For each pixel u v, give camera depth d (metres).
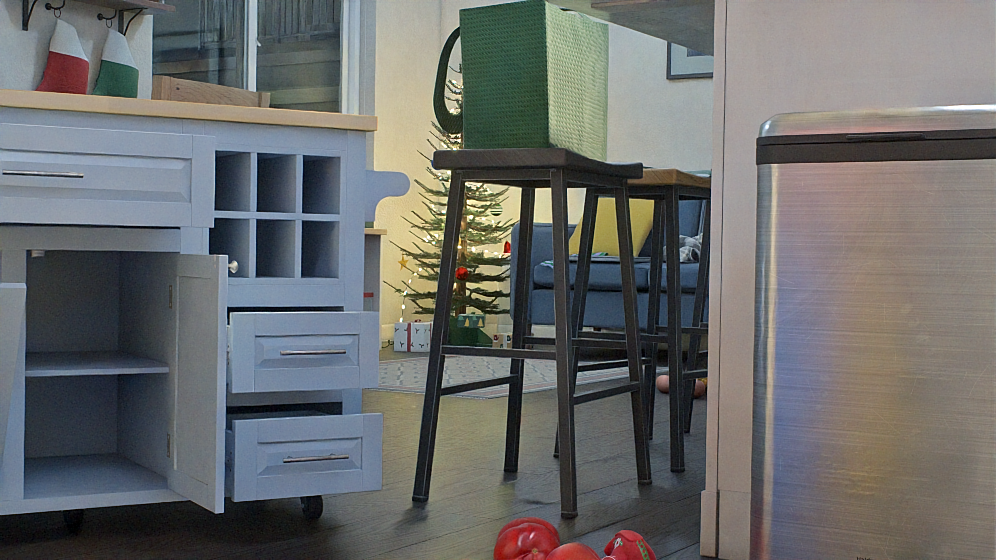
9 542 2.114
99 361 2.294
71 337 2.488
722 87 2.078
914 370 1.603
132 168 1.966
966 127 1.571
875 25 1.953
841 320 1.649
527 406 4.098
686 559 2.074
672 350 2.923
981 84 1.876
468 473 2.844
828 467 1.659
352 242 2.329
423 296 6.534
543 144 2.465
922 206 1.597
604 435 3.473
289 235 2.297
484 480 2.760
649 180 2.943
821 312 1.662
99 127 2.106
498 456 3.087
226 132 2.210
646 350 3.372
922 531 1.599
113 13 5.382
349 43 6.867
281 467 2.103
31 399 2.455
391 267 6.984
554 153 2.397
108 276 2.519
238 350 2.079
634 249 6.055
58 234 2.078
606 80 2.712
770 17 2.037
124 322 2.495
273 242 2.360
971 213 1.568
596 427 3.630
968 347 1.570
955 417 1.579
